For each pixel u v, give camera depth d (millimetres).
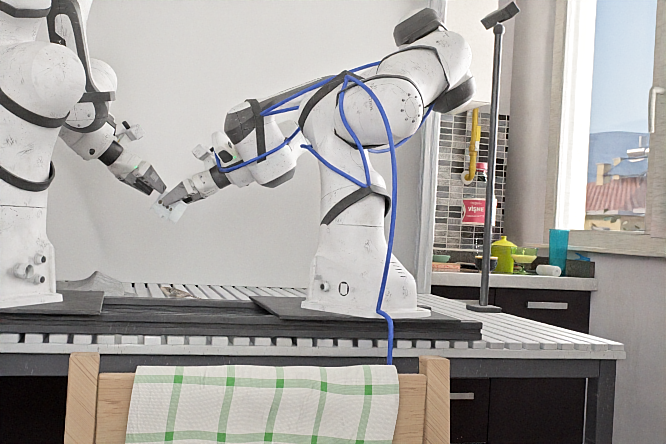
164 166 2016
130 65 1991
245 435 772
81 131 1465
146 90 2002
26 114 1123
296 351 1176
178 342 1130
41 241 1176
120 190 1988
